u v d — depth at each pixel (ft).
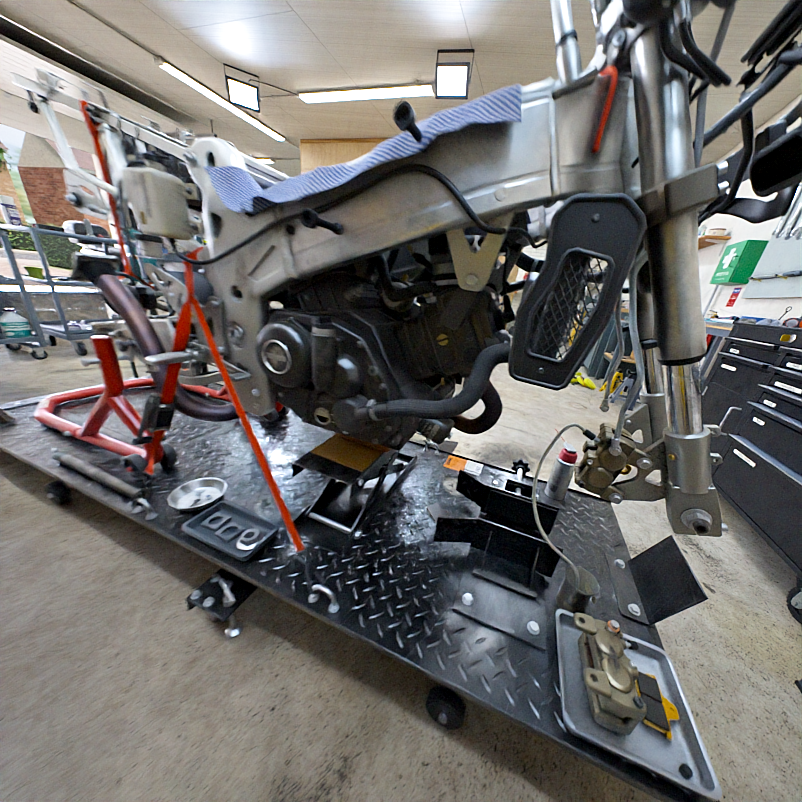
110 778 1.591
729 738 2.072
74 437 3.139
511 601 2.034
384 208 1.400
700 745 1.403
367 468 2.213
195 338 2.271
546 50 6.899
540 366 1.366
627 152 1.431
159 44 8.455
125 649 2.107
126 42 8.559
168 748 1.712
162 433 2.239
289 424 3.987
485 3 5.983
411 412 1.609
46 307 8.935
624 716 1.407
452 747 1.860
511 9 6.034
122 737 1.729
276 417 3.962
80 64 9.938
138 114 11.769
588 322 1.234
